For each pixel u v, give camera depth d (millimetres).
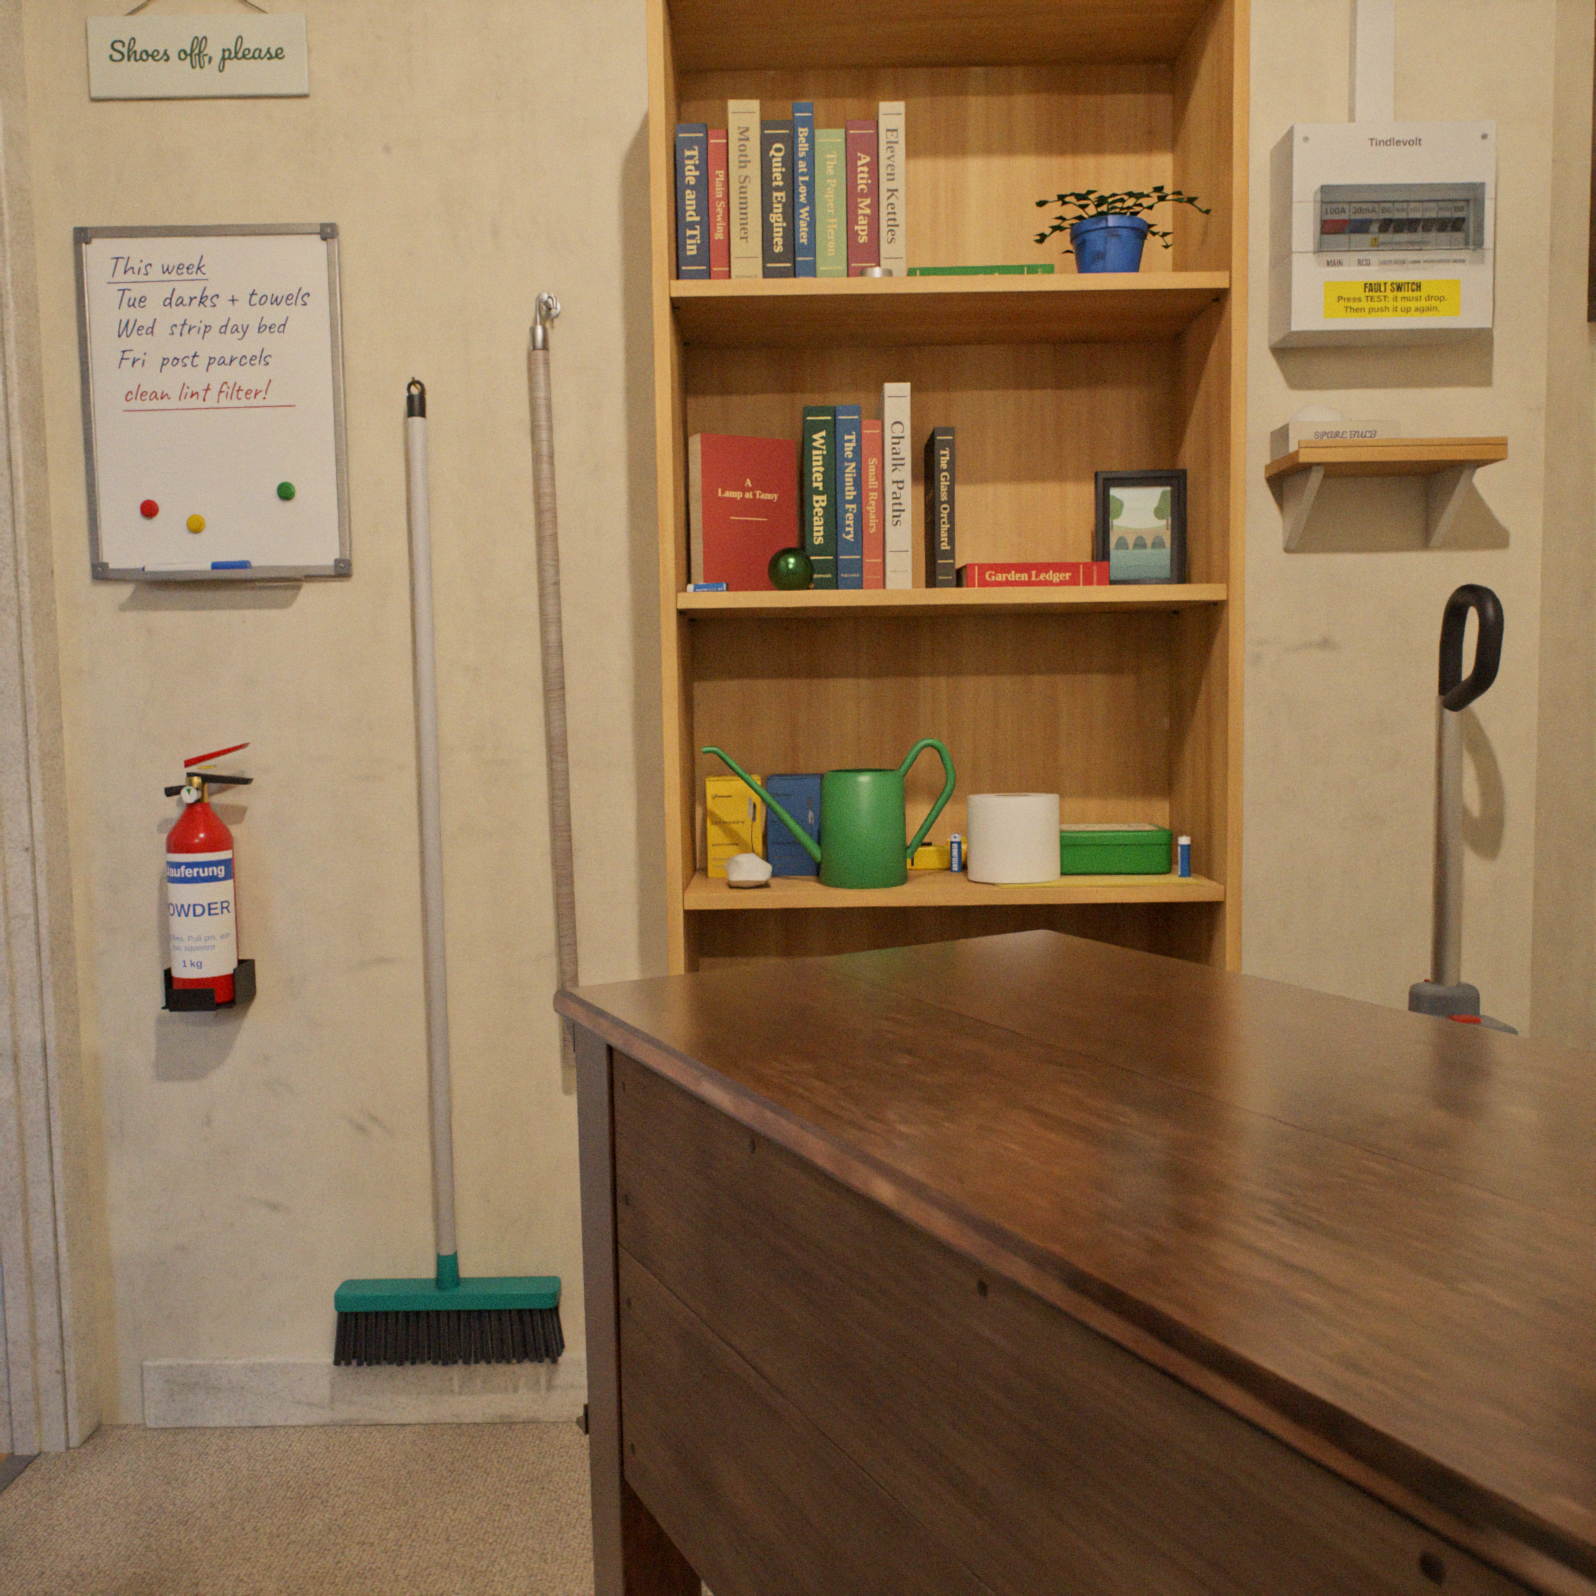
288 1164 1862
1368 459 1666
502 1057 1850
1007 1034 807
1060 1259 490
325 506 1786
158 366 1772
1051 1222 521
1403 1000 1845
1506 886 1833
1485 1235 502
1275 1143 607
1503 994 1844
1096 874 1672
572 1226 1869
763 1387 731
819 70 1725
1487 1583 358
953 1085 704
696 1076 763
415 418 1742
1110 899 1568
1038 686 1784
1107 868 1667
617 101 1754
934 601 1542
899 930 1809
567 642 1808
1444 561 1800
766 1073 732
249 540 1789
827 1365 667
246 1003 1845
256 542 1789
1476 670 1592
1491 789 1823
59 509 1794
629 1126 885
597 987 955
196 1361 1869
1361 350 1779
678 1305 828
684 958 1577
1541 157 1760
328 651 1808
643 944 1839
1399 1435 370
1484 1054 747
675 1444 844
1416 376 1781
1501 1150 593
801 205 1580
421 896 1834
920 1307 591
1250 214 1766
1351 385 1782
